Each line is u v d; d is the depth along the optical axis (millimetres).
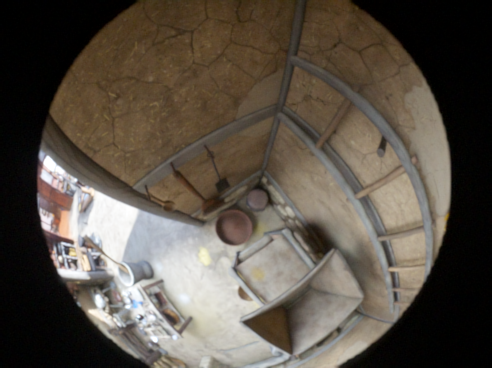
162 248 1628
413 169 152
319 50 289
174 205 765
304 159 833
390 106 194
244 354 798
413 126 131
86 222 1564
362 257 635
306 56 359
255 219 1843
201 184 937
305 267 747
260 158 1226
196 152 623
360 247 639
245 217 1789
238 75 411
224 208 1823
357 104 263
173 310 1096
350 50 184
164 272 1476
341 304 422
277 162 1170
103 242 1486
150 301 826
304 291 679
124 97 217
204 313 1241
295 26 251
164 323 697
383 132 225
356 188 528
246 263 772
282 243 822
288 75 521
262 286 705
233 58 332
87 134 178
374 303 439
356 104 267
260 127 812
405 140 192
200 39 214
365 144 389
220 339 996
